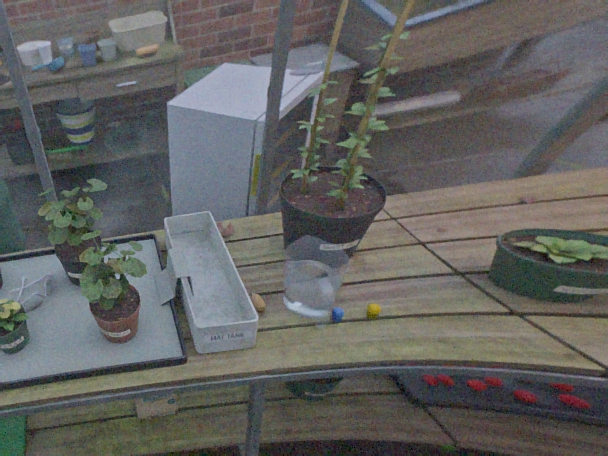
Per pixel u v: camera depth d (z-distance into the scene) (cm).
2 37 94.6
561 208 114.2
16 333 95.4
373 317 94.5
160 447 122.5
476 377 128.1
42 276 118.5
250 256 114.2
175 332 97.5
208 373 90.0
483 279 100.4
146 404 123.2
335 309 94.1
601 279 89.9
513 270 94.5
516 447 118.5
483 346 89.2
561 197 116.9
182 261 102.0
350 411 123.9
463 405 119.6
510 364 87.4
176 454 154.4
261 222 124.1
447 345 89.4
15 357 99.0
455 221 114.3
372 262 107.0
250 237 120.0
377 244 111.3
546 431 121.3
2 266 124.5
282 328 97.0
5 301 97.8
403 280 101.9
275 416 124.7
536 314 94.8
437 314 95.4
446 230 112.1
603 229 109.2
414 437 118.9
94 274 86.8
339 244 99.6
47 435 130.0
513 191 120.2
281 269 109.2
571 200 115.9
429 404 121.9
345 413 123.6
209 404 129.7
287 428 122.0
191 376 90.0
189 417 127.6
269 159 117.8
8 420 132.7
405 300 97.8
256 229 122.1
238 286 97.9
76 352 97.4
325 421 122.5
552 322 92.7
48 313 107.7
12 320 96.2
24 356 98.8
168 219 117.6
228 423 124.8
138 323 100.9
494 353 88.2
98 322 93.6
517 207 115.8
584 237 95.8
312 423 122.4
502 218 113.5
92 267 90.7
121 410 132.2
